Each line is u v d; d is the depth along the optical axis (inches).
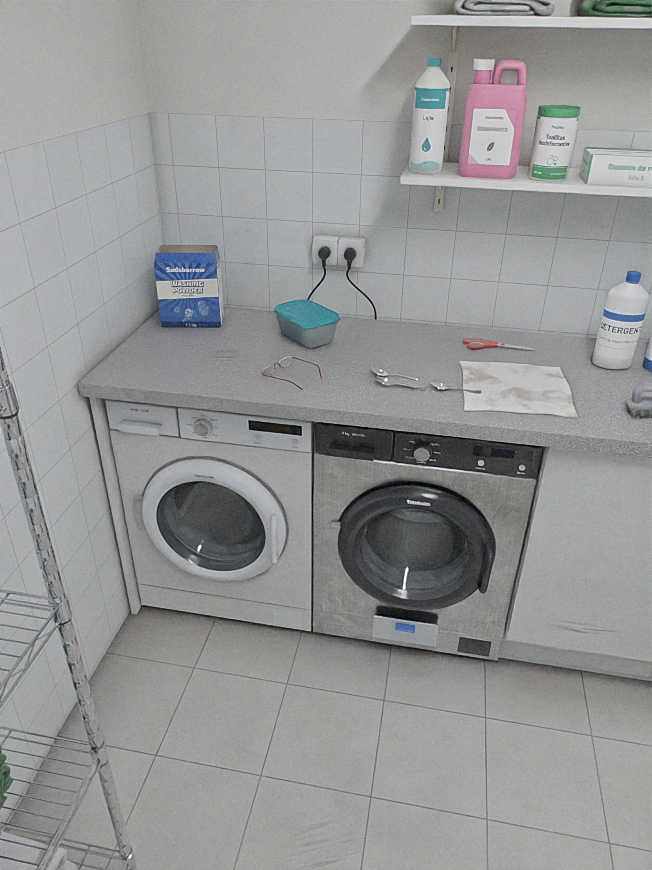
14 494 62.26
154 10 74.82
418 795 69.59
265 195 83.01
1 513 60.65
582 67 70.02
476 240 81.01
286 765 72.20
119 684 80.71
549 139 65.73
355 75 74.37
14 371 60.27
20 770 68.35
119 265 77.32
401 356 77.05
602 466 65.56
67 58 63.02
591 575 72.56
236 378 71.75
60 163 63.74
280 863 63.79
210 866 63.48
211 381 71.07
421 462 70.47
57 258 64.95
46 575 40.92
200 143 81.27
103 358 76.00
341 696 79.69
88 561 77.71
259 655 84.68
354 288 86.99
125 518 83.13
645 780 71.31
